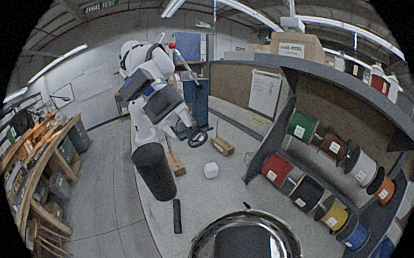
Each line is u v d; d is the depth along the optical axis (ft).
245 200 1.297
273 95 1.954
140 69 0.546
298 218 1.001
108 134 8.206
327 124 1.259
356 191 0.813
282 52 0.883
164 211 1.161
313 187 0.878
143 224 3.211
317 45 0.577
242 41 14.286
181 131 2.454
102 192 3.897
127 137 7.753
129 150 6.529
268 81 1.917
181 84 1.896
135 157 1.015
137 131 1.766
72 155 4.090
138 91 0.635
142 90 0.678
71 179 3.763
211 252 0.821
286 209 1.132
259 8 5.904
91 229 2.327
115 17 4.572
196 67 3.376
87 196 3.462
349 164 0.716
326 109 1.204
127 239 2.595
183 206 1.234
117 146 6.835
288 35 0.716
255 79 2.138
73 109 6.648
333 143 0.829
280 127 1.380
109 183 4.392
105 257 1.705
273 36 0.855
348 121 0.925
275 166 1.213
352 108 0.812
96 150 6.375
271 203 1.229
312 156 1.543
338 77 0.468
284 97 1.750
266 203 1.238
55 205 1.755
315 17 2.799
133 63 0.830
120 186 4.378
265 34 10.116
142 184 1.434
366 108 0.596
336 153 0.804
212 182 1.524
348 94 0.803
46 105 2.407
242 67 2.270
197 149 2.076
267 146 1.396
